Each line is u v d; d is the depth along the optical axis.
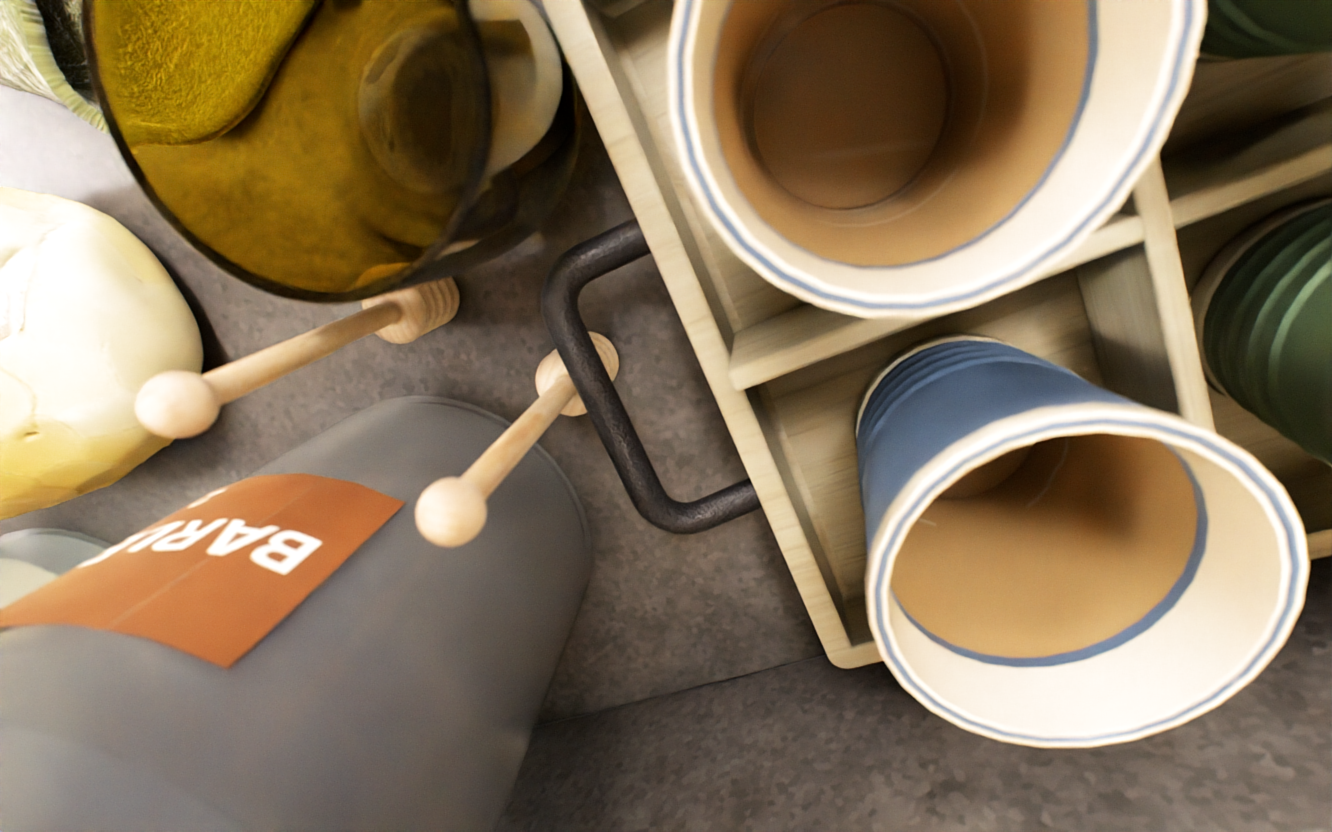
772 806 0.197
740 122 0.153
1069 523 0.171
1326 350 0.132
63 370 0.192
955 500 0.205
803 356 0.159
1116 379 0.181
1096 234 0.142
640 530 0.240
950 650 0.148
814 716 0.221
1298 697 0.165
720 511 0.193
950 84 0.164
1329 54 0.159
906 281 0.114
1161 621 0.137
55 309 0.189
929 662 0.139
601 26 0.171
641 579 0.248
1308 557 0.174
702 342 0.177
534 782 0.248
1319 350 0.134
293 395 0.241
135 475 0.264
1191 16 0.088
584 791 0.234
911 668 0.131
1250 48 0.139
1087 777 0.167
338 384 0.236
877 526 0.130
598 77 0.157
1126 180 0.096
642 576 0.247
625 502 0.237
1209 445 0.107
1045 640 0.151
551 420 0.171
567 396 0.184
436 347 0.226
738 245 0.107
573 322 0.177
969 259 0.113
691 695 0.256
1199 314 0.174
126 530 0.275
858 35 0.166
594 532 0.243
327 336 0.162
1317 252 0.144
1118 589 0.150
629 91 0.176
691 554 0.241
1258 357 0.152
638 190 0.165
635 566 0.246
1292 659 0.174
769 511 0.191
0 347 0.185
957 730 0.194
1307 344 0.137
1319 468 0.191
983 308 0.189
